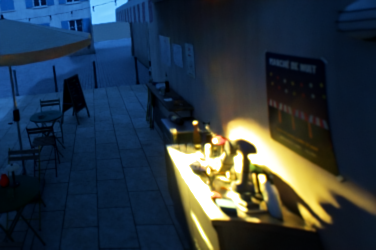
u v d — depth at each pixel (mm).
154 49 5460
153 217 3322
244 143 1924
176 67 4115
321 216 1843
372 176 1528
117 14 4733
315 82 1641
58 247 3060
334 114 1585
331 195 1736
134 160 4618
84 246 3028
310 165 1795
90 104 7938
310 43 1640
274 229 1928
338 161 1635
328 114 1613
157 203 3546
